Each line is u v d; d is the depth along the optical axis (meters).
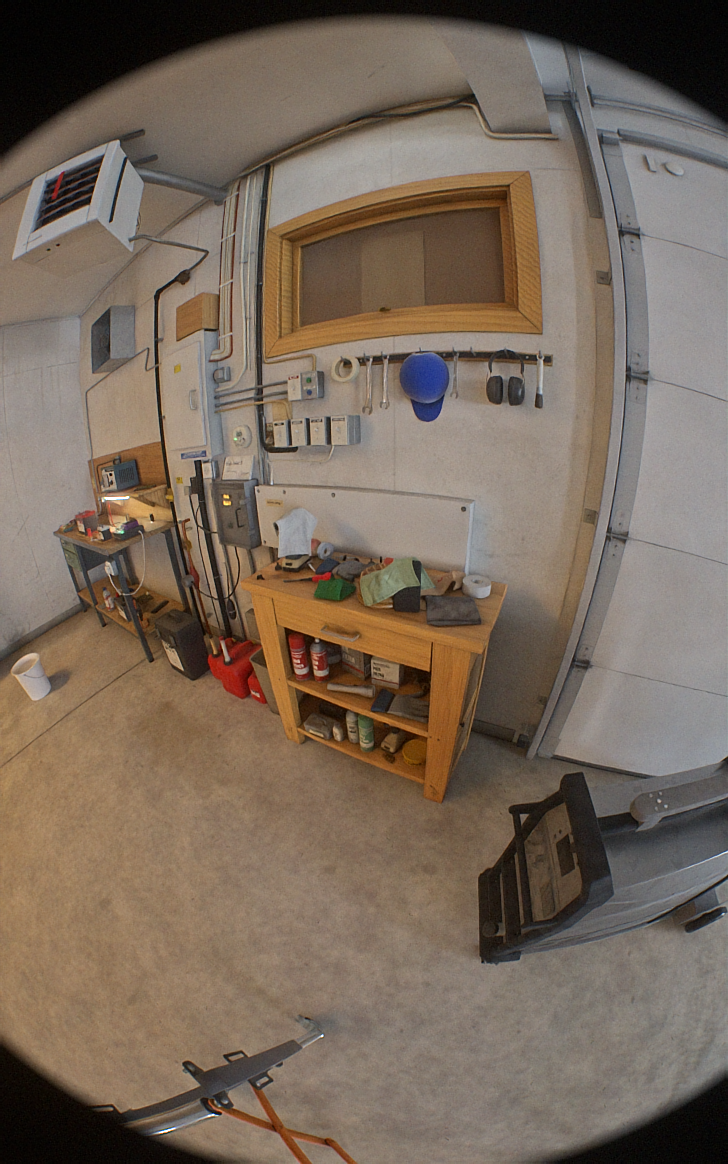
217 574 2.132
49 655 2.173
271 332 1.242
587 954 0.686
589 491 1.043
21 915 0.512
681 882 0.408
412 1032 0.529
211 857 1.095
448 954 0.794
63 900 0.692
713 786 0.440
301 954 0.789
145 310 1.479
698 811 0.454
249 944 0.794
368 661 1.432
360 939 0.858
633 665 1.161
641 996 0.446
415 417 1.204
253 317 1.241
